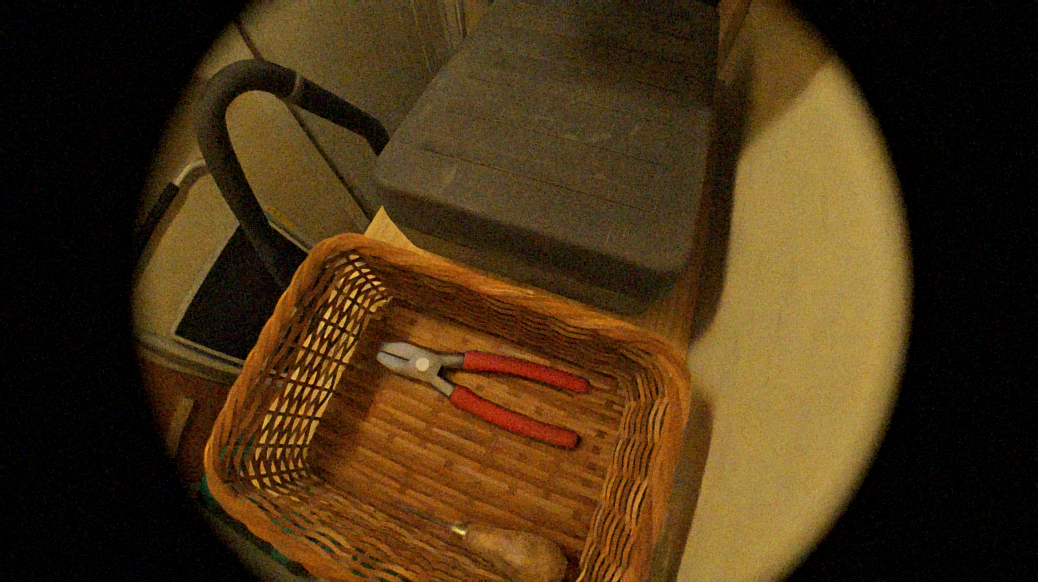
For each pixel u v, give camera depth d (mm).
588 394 273
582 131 252
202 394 779
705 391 234
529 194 233
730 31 409
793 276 171
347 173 1257
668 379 200
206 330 739
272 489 205
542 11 321
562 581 224
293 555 154
